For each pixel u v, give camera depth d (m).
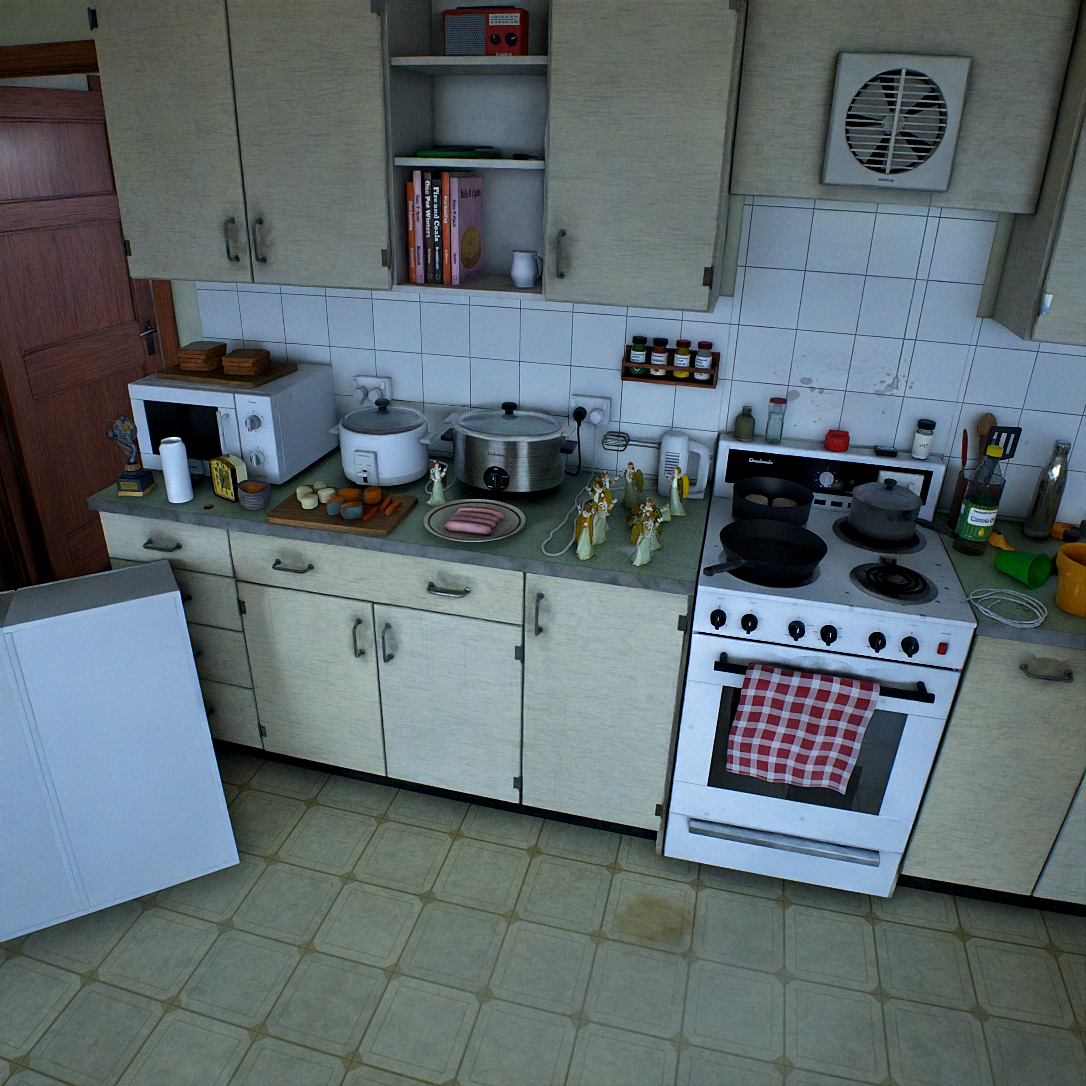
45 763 1.819
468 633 2.071
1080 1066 1.698
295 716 2.351
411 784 2.449
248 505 2.106
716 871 2.210
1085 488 2.109
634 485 2.351
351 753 2.358
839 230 2.001
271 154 1.962
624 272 1.882
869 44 1.686
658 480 2.276
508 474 2.156
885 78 1.702
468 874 2.182
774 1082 1.682
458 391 2.437
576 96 1.746
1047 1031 1.777
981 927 2.043
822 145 1.792
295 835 2.286
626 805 2.186
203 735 1.989
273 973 1.888
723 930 2.036
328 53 1.829
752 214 2.036
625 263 1.872
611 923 2.050
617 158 1.780
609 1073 1.698
